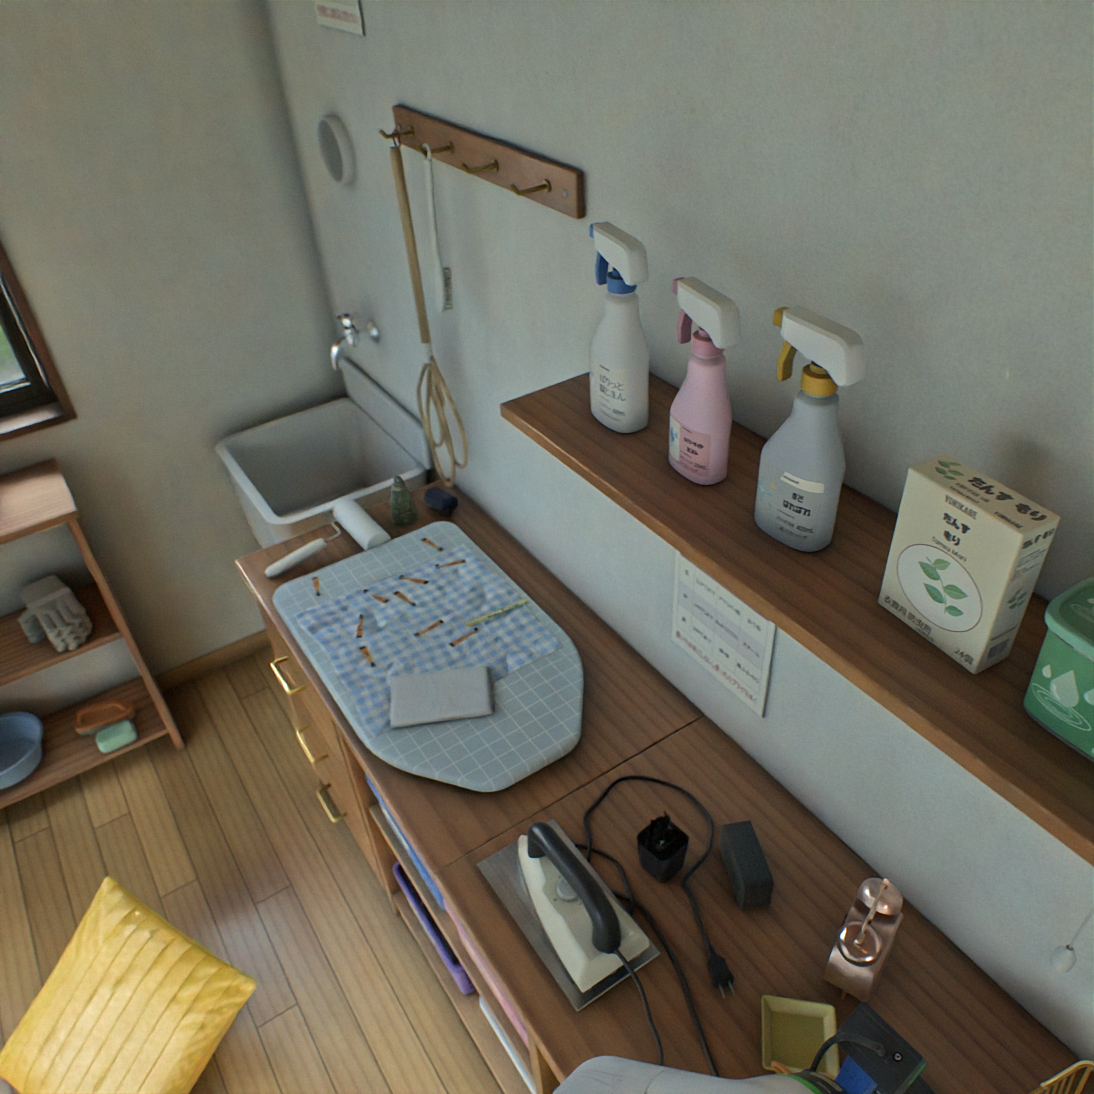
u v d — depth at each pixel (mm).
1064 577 808
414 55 1438
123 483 2254
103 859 2194
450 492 2010
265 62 1954
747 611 1247
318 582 1735
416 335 1892
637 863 1260
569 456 1070
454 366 1786
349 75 1673
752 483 1003
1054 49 648
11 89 1737
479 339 1641
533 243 1354
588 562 1618
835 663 796
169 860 2181
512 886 1230
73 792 2359
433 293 1735
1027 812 672
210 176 2008
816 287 921
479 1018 1760
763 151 911
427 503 1946
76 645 2133
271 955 1978
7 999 1933
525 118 1244
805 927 1174
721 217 998
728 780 1361
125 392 2144
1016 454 801
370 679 1523
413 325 1885
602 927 1061
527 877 1202
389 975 1928
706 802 1333
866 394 920
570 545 1654
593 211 1194
